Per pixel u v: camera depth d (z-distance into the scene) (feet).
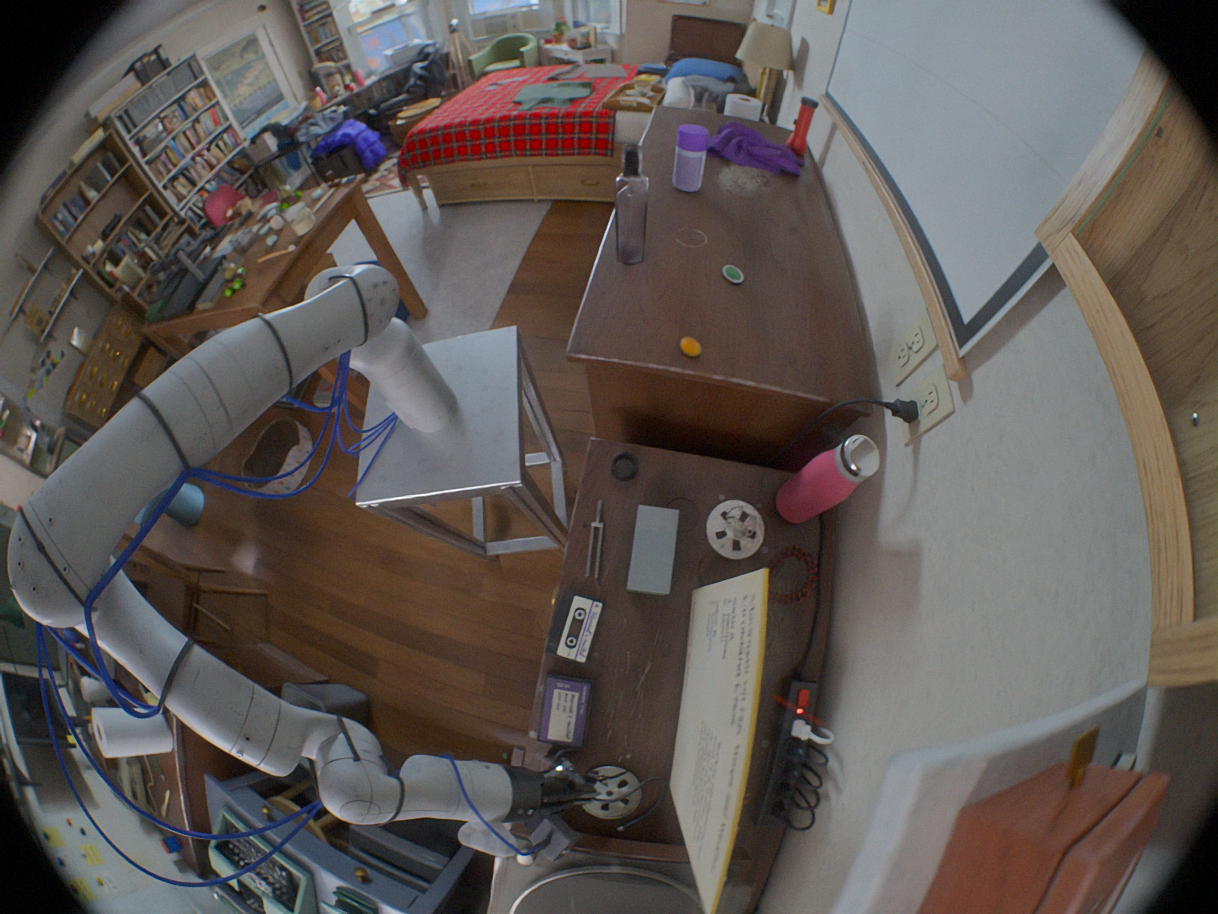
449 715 3.686
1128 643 0.287
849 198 2.070
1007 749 0.232
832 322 1.876
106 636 0.333
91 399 2.990
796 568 1.906
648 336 1.830
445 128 4.857
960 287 1.035
